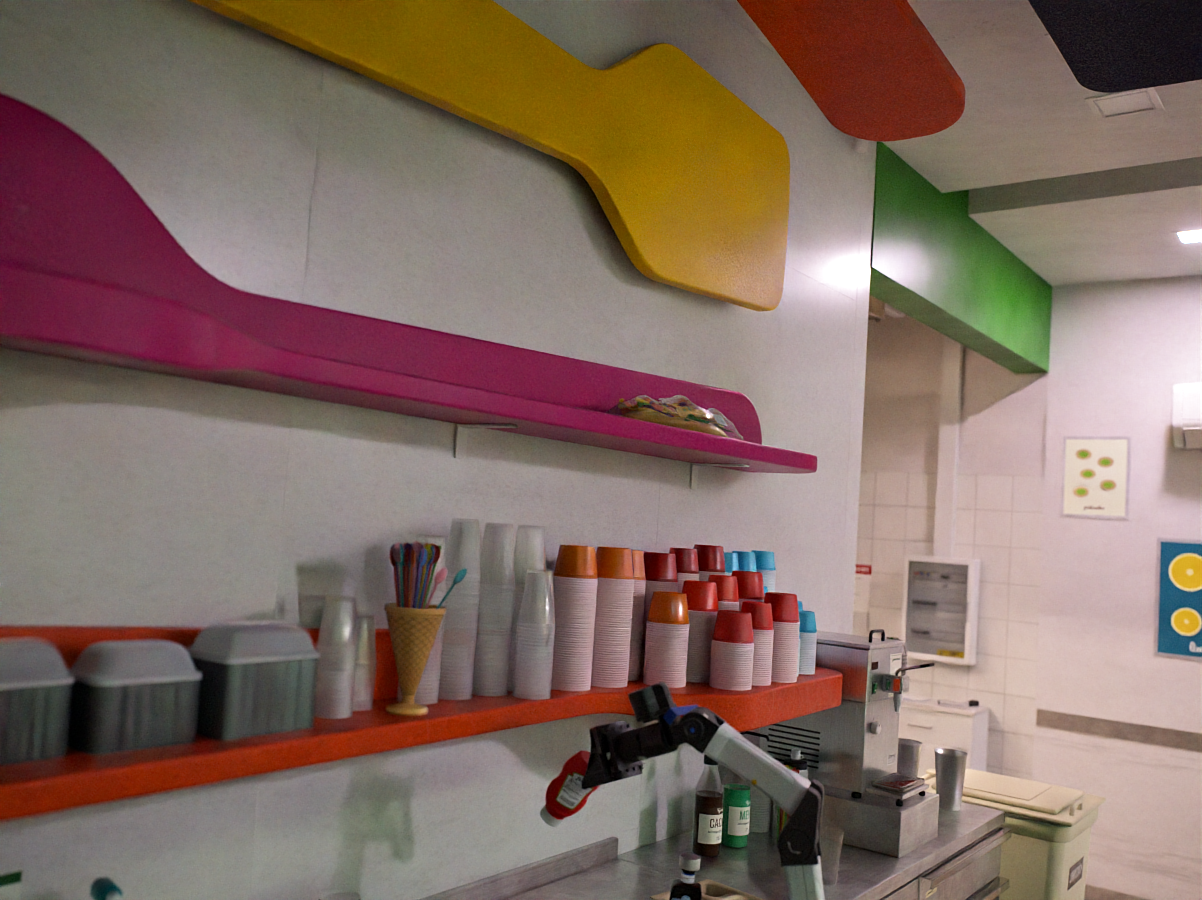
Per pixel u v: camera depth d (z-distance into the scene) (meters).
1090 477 5.532
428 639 1.815
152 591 1.629
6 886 1.458
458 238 2.148
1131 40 2.361
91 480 1.551
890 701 2.978
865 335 3.775
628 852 2.624
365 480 1.962
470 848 2.194
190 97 1.671
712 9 2.922
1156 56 2.400
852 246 3.679
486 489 2.221
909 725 5.687
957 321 4.606
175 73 1.650
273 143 1.794
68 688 1.367
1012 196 4.518
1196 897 5.058
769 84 3.188
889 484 6.212
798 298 3.355
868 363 6.381
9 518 1.460
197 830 1.694
